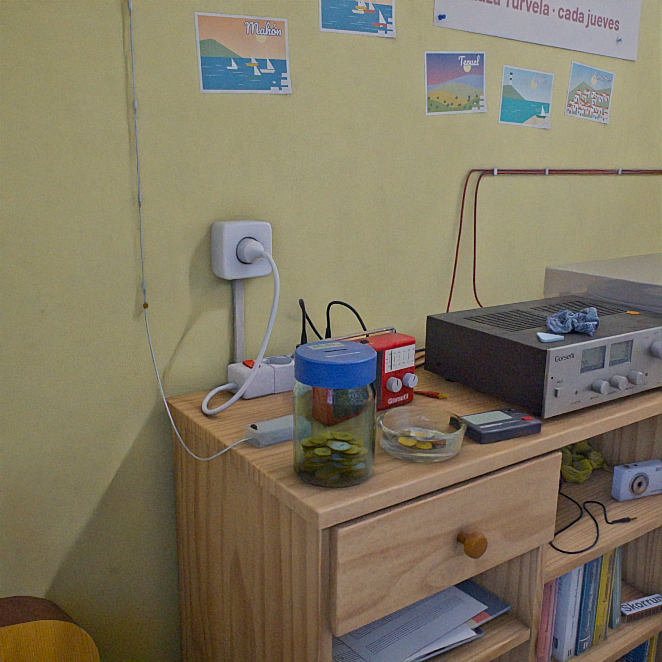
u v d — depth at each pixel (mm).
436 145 1250
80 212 923
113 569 1056
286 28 1038
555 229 1485
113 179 939
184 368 1055
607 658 1147
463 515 830
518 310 1172
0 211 869
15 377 919
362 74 1131
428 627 956
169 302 1020
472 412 987
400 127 1196
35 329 921
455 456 841
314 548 741
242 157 1040
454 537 828
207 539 984
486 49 1272
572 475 1271
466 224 1332
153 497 1070
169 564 1110
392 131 1188
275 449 853
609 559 1142
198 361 1067
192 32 960
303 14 1050
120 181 945
